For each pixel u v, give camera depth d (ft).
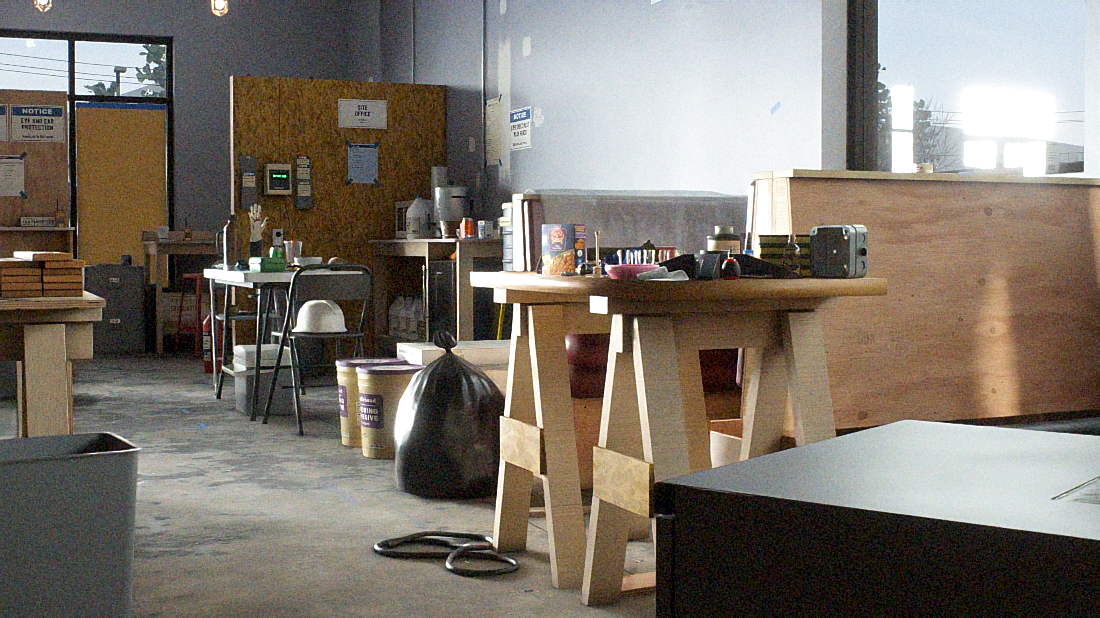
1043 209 12.244
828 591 4.004
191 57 37.527
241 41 38.080
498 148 28.164
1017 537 3.623
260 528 13.272
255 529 13.224
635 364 9.587
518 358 11.742
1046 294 12.181
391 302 30.822
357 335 20.413
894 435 5.420
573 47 24.586
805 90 17.779
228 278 22.125
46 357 9.682
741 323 10.069
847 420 11.174
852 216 11.352
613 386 9.944
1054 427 10.667
